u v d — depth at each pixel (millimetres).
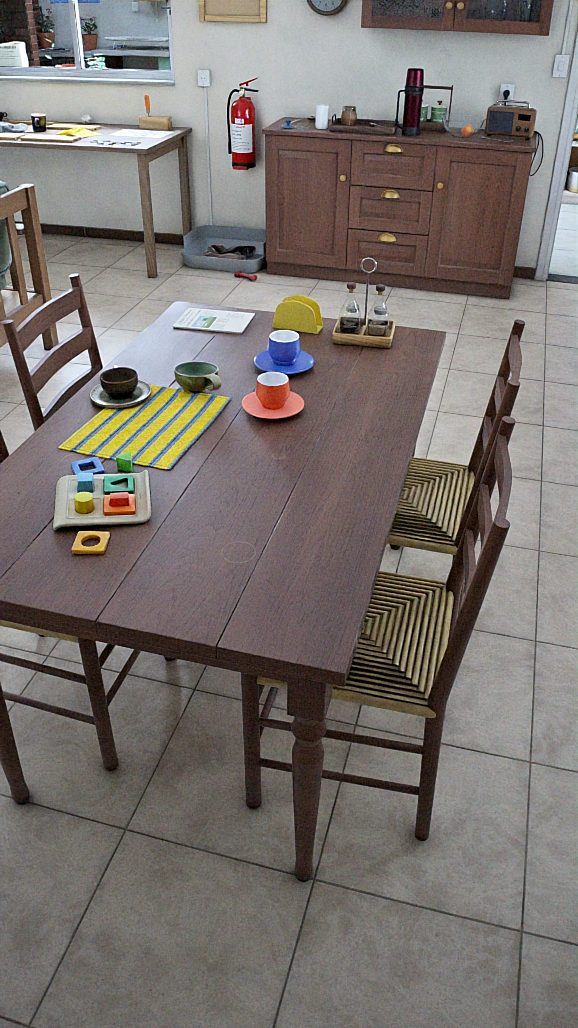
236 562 1456
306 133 4390
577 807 1892
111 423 1869
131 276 4925
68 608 1351
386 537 1525
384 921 1666
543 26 3951
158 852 1793
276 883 1735
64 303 2238
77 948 1612
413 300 4618
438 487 2212
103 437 1815
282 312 2310
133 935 1636
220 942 1627
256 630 1312
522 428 3397
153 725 2090
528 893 1715
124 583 1406
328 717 2117
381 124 4541
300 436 1829
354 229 4633
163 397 1977
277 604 1364
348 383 2052
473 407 3547
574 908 1686
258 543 1502
